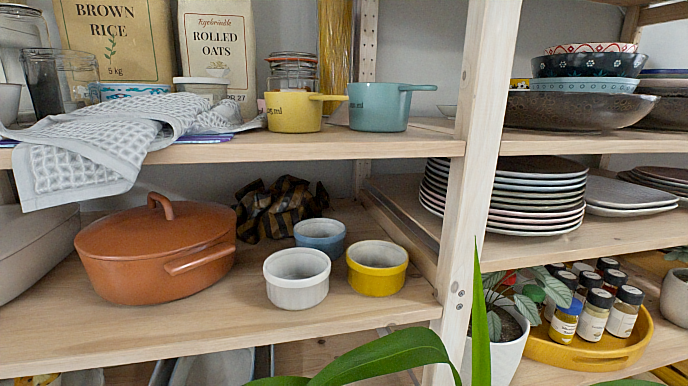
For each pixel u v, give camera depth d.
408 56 0.813
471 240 0.391
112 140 0.255
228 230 0.453
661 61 1.007
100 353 0.327
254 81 0.644
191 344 0.347
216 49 0.604
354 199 0.850
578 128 0.452
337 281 0.473
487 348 0.224
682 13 0.780
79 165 0.247
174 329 0.366
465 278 0.408
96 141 0.251
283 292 0.393
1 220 0.444
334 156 0.320
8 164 0.256
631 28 0.892
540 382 0.559
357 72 0.760
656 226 0.537
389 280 0.425
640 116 0.433
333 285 0.462
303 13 0.727
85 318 0.378
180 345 0.344
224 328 0.371
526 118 0.459
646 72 0.565
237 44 0.610
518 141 0.366
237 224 0.648
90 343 0.340
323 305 0.417
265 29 0.719
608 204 0.536
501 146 0.362
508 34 0.321
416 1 0.776
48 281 0.451
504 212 0.446
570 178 0.474
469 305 0.424
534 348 0.600
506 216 0.483
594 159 1.028
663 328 0.694
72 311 0.390
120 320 0.378
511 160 0.606
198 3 0.588
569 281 0.652
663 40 0.984
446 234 0.403
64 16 0.521
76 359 0.321
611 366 0.573
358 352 0.171
